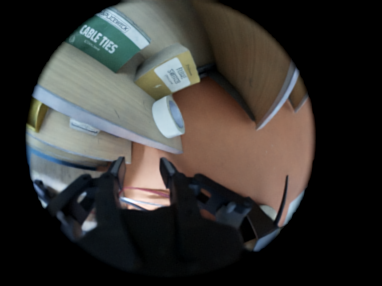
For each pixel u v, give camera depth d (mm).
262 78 81
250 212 79
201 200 60
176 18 86
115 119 96
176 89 192
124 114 112
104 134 322
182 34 159
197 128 322
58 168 124
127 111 119
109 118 88
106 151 311
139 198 355
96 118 72
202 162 277
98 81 73
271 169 135
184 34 159
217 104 305
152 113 186
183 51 99
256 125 187
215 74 302
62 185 113
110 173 53
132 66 155
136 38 57
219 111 294
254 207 86
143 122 149
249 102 186
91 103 66
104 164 548
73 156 324
